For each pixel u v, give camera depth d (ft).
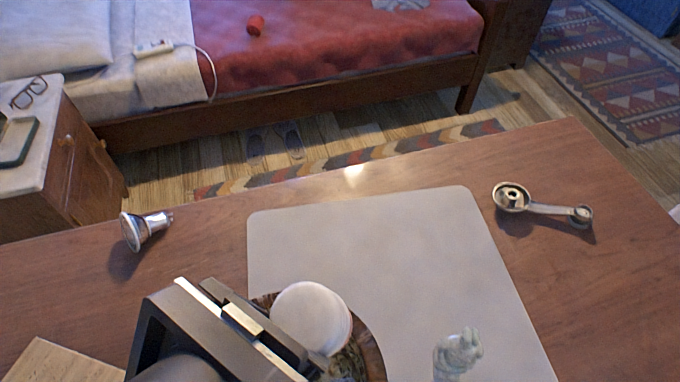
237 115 5.135
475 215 1.964
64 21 4.505
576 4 8.791
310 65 4.910
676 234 1.918
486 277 1.761
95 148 4.558
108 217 4.513
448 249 1.846
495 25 5.248
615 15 8.547
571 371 1.533
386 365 1.532
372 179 2.107
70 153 3.930
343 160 5.883
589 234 1.913
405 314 1.655
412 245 1.856
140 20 4.976
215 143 6.085
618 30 8.148
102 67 4.601
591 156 2.227
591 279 1.769
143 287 1.723
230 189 5.526
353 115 6.508
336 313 0.865
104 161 4.734
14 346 1.567
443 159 2.200
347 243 1.859
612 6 8.782
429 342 1.586
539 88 6.992
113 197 4.755
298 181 2.093
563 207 1.934
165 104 4.745
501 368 1.530
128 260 1.801
